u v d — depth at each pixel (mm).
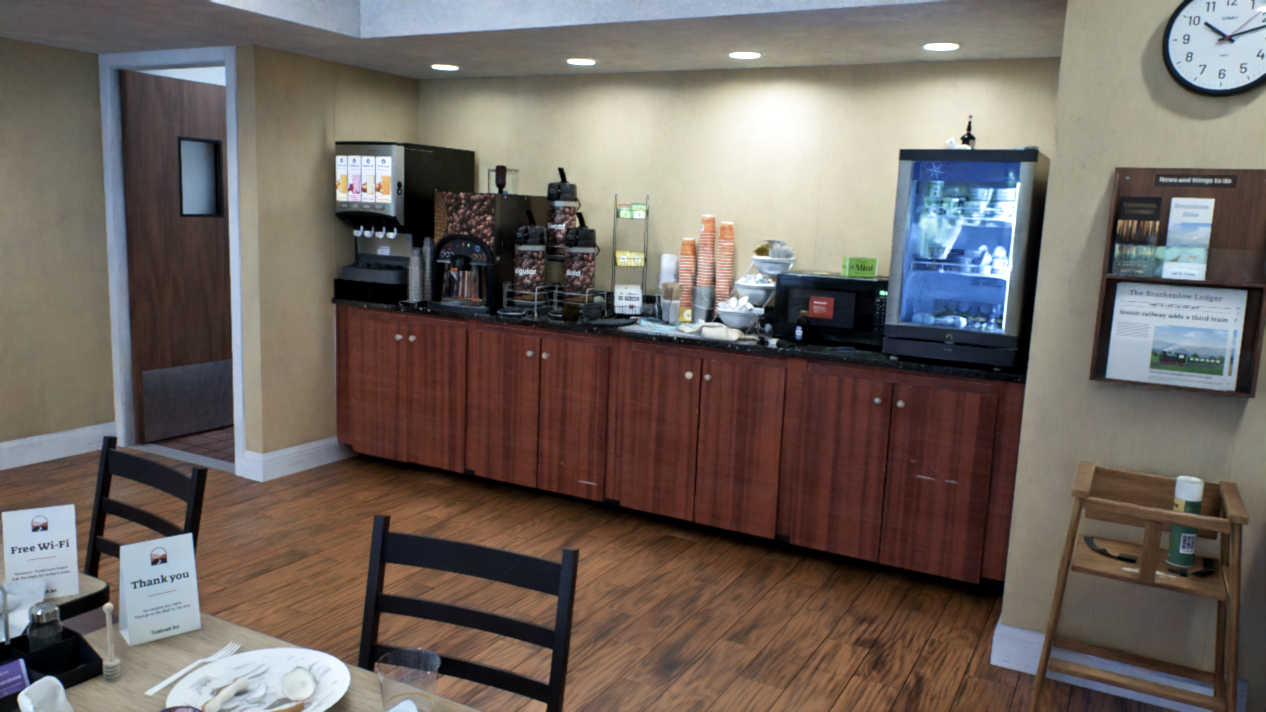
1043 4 2891
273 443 4688
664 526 4236
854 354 3679
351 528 4039
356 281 5036
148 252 5101
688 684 2830
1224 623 2650
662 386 4048
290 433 4777
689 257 4531
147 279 5113
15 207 4590
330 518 4153
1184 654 2791
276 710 1215
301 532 3966
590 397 4230
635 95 4679
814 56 3995
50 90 4674
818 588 3608
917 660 3049
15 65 4521
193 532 1949
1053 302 2849
